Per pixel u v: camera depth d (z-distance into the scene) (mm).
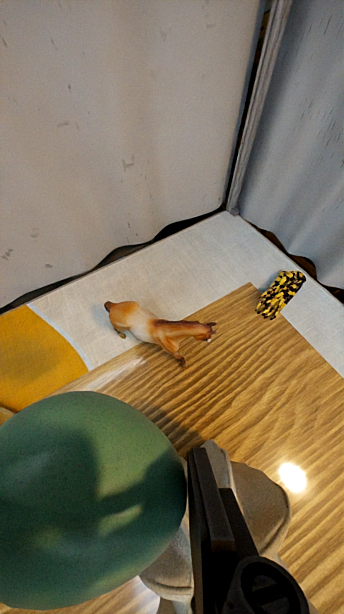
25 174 327
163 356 423
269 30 328
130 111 339
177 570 150
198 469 67
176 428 363
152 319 330
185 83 354
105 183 417
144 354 427
